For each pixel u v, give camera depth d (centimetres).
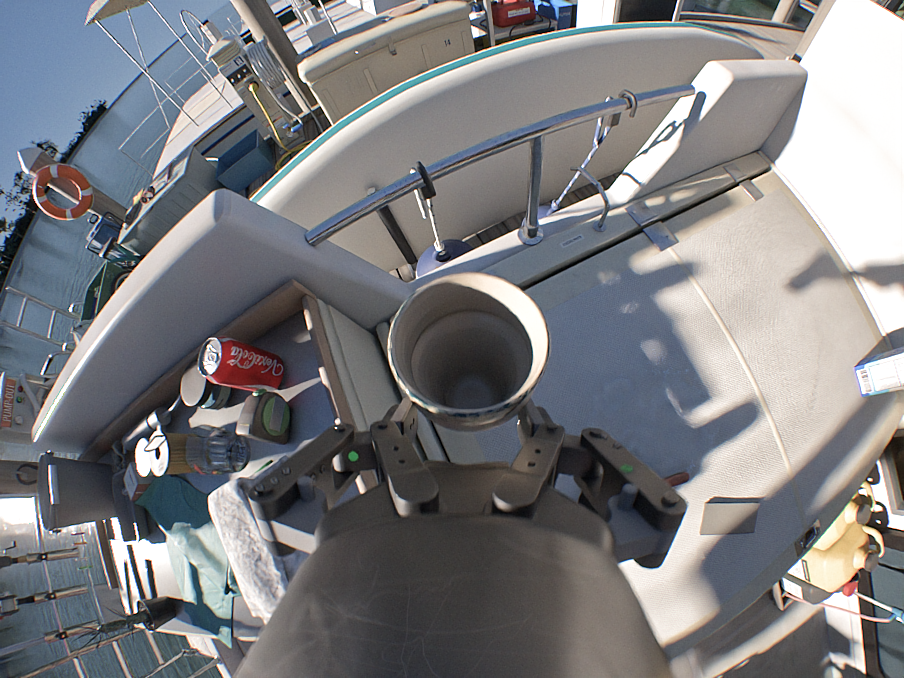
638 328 51.4
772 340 43.6
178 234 26.9
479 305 17.4
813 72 24.9
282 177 70.7
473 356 21.4
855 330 36.4
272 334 43.8
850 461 30.1
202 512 37.9
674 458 43.7
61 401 29.8
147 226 168.9
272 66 135.9
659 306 51.5
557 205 79.7
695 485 41.3
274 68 137.5
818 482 32.4
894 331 29.6
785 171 50.6
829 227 43.6
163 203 163.6
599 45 59.5
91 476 38.6
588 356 52.2
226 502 29.8
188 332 37.6
